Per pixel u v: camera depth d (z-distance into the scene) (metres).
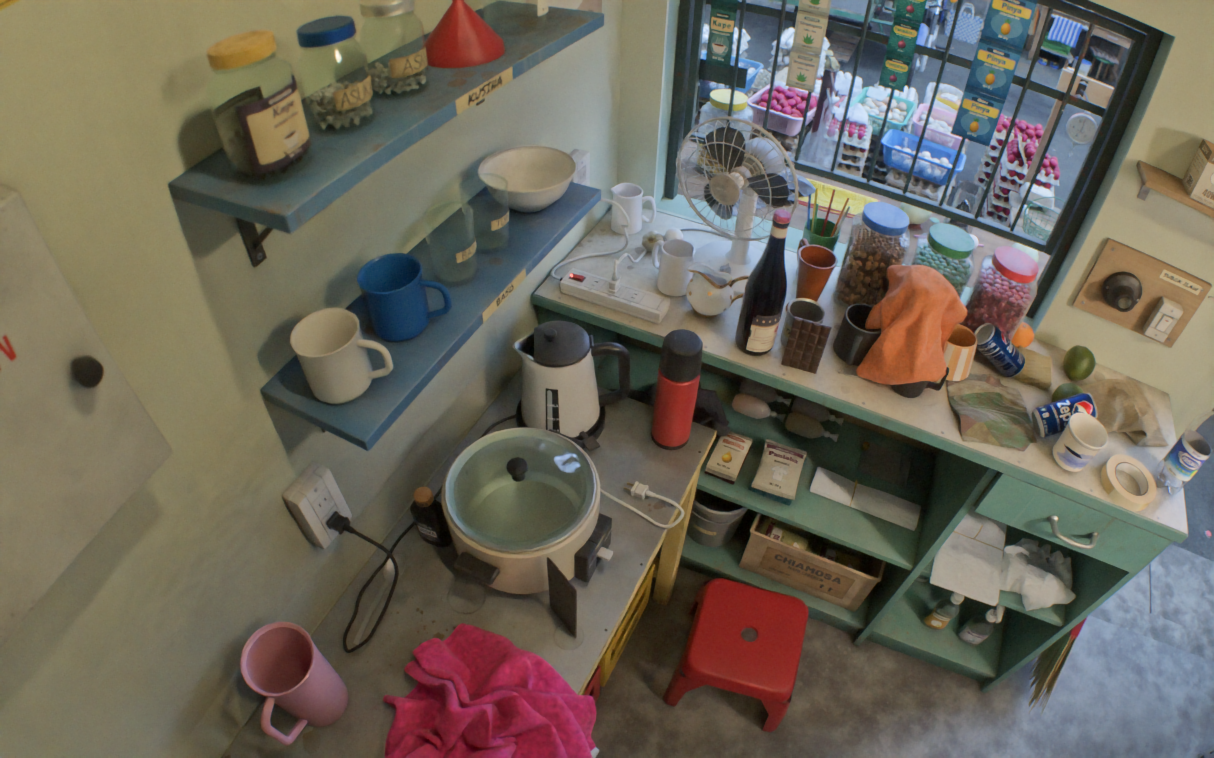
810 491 1.647
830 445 1.744
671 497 1.276
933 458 1.717
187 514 0.743
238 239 0.683
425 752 0.930
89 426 0.488
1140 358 1.256
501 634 1.090
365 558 1.173
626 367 1.280
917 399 1.234
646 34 1.316
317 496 0.928
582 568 1.088
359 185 0.832
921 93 4.599
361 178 0.585
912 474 1.682
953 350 1.219
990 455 1.147
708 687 1.767
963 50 5.522
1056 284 1.294
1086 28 5.032
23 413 0.423
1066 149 4.185
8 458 0.418
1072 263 1.216
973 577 1.464
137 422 0.536
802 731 1.678
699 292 1.320
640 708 1.728
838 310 1.399
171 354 0.651
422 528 1.157
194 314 0.663
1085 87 2.088
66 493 0.481
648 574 1.742
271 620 0.964
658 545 1.210
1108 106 1.025
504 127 1.090
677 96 1.460
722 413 1.804
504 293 0.926
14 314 0.392
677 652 1.836
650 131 1.484
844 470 1.691
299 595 1.016
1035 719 1.654
